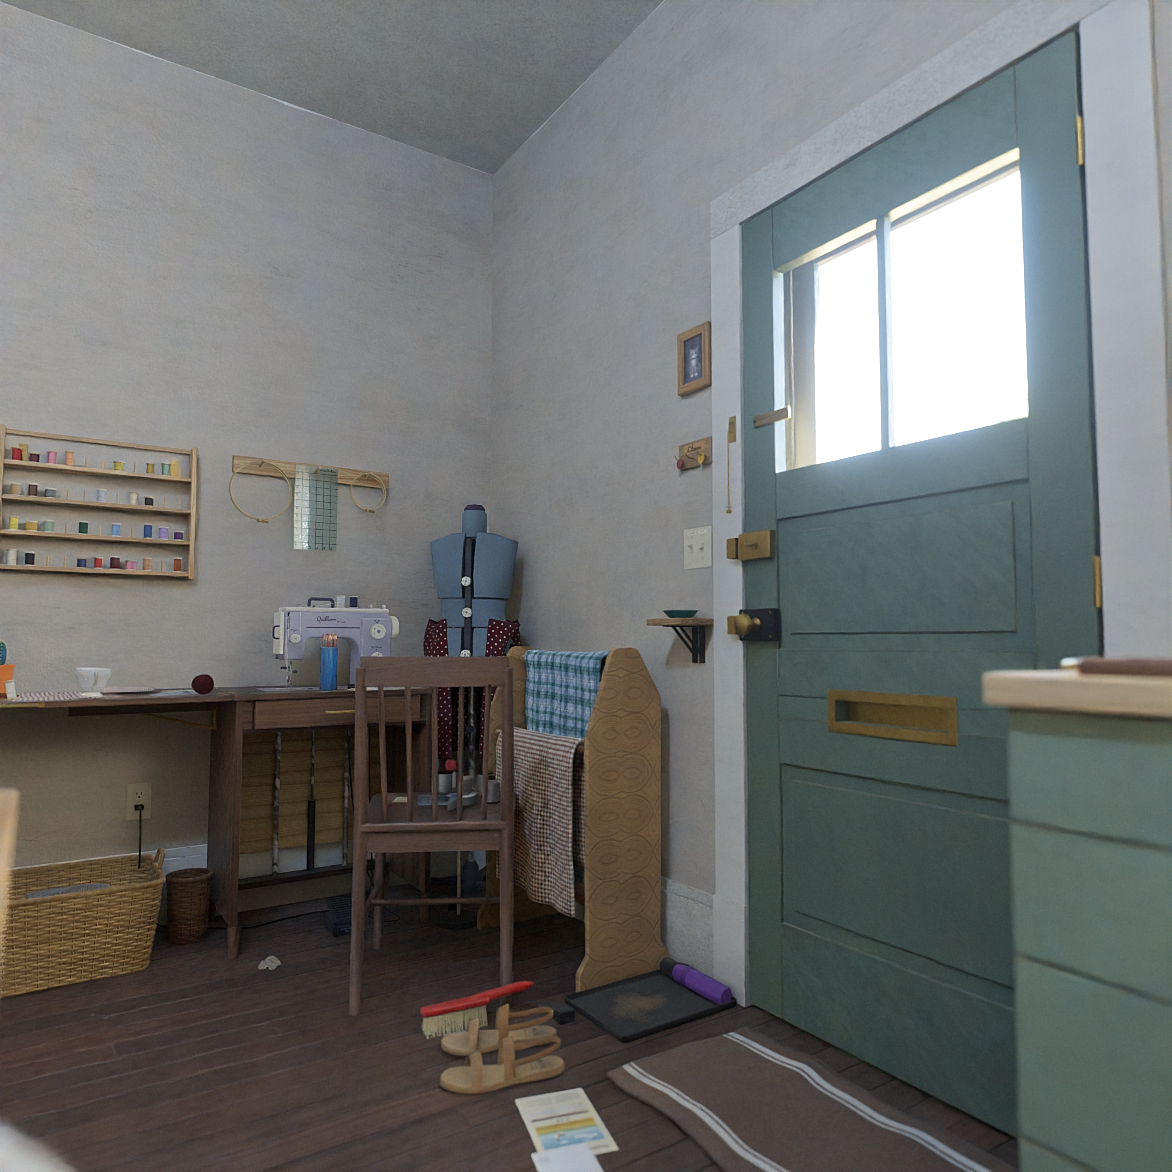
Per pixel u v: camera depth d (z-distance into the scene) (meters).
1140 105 1.388
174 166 2.806
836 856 1.861
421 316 3.283
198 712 2.758
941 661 1.658
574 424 2.884
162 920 2.649
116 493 2.658
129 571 2.612
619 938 2.209
